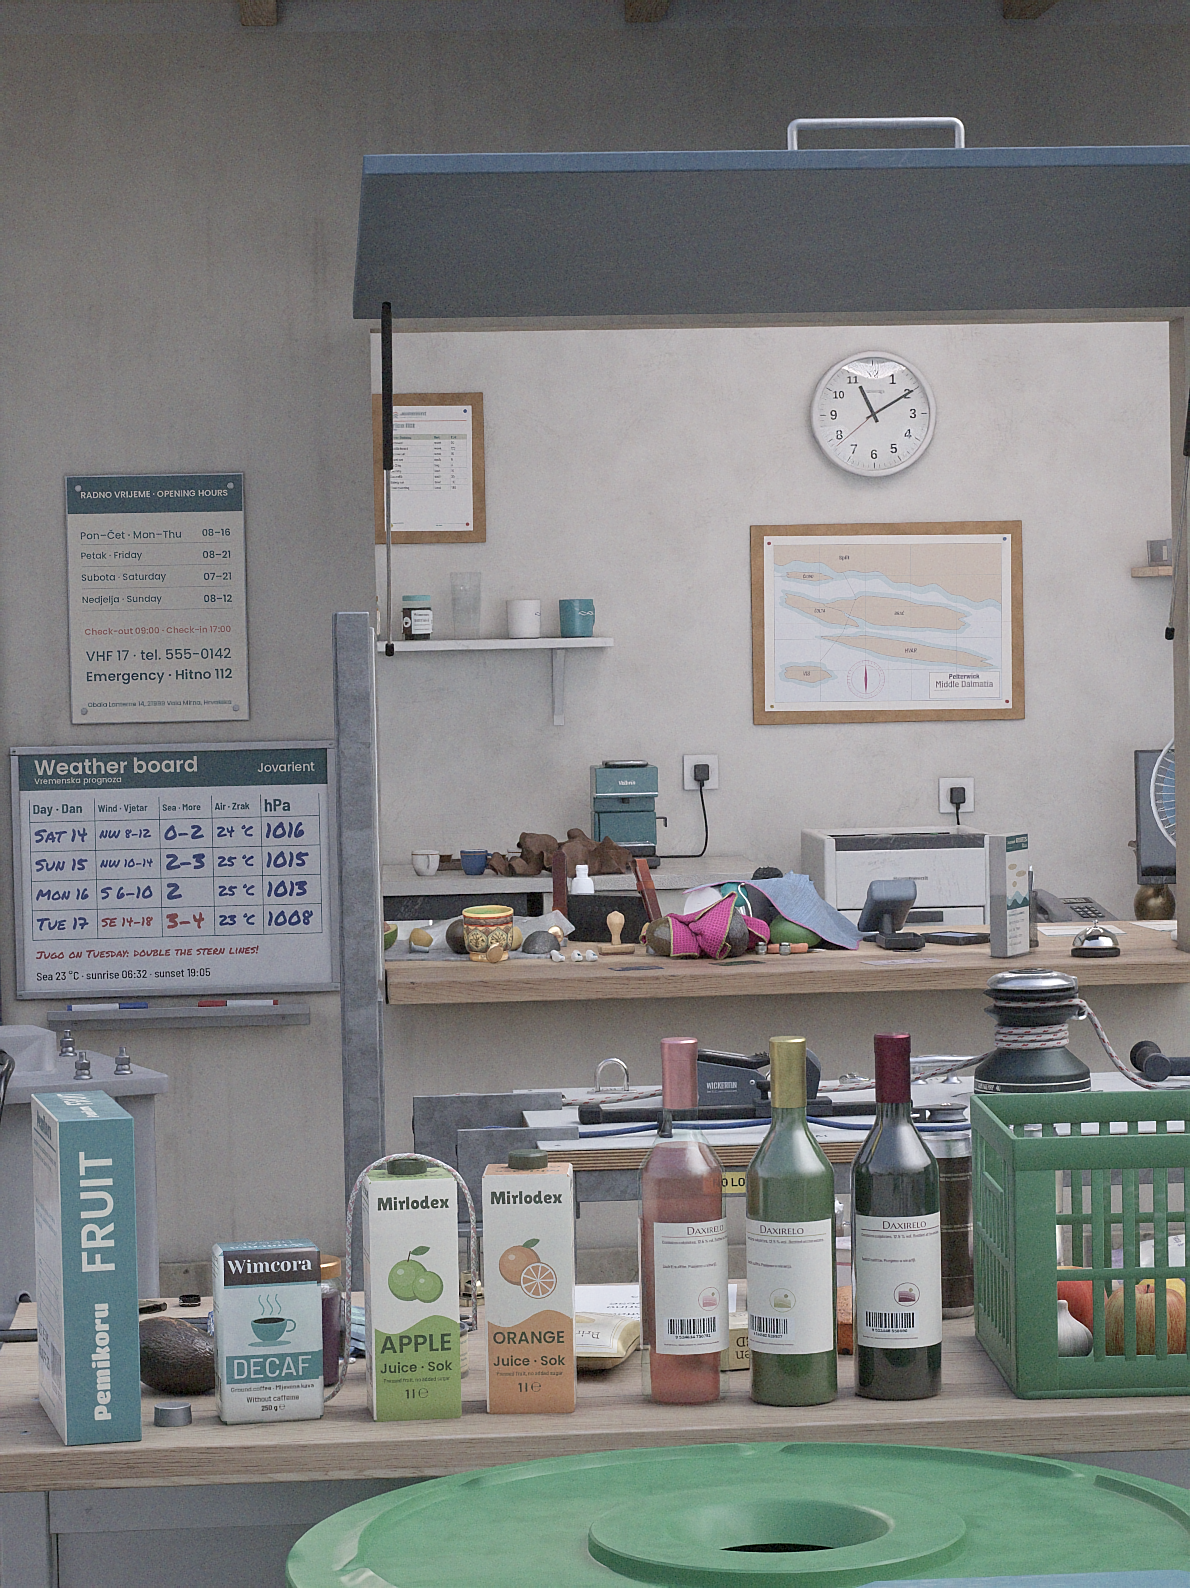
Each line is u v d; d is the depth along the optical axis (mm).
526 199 5709
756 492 9487
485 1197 3278
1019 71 6760
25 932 6689
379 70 6677
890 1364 3304
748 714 9509
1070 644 9561
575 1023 6773
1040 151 5589
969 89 6754
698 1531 2825
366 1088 4886
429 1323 3265
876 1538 2786
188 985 6714
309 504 6700
